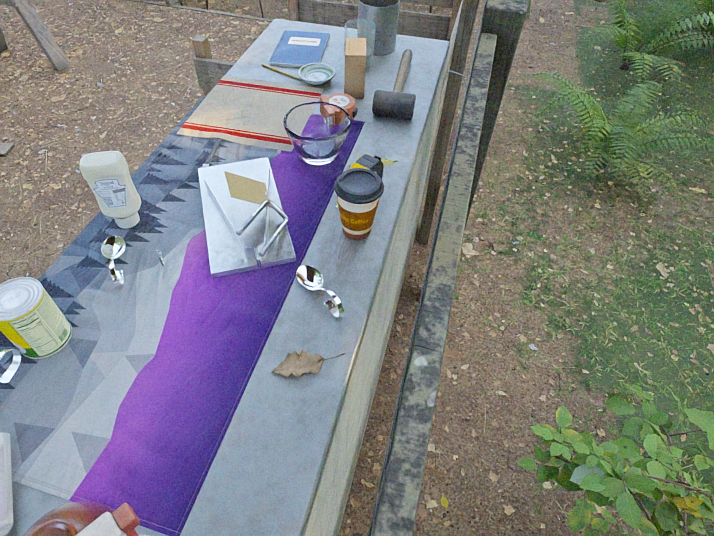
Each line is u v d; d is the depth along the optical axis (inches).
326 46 54.43
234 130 43.43
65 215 84.99
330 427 25.72
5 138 99.89
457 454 58.13
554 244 80.71
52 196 88.26
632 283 75.33
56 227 82.93
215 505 23.20
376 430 60.01
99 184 32.14
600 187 90.26
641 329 69.78
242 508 23.12
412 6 156.09
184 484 23.77
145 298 31.18
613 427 60.14
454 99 60.52
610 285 75.18
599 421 60.89
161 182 38.75
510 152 97.45
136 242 34.42
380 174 37.69
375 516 19.69
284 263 33.10
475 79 36.84
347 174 32.47
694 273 76.72
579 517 33.40
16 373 27.67
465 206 28.04
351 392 30.91
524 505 54.47
